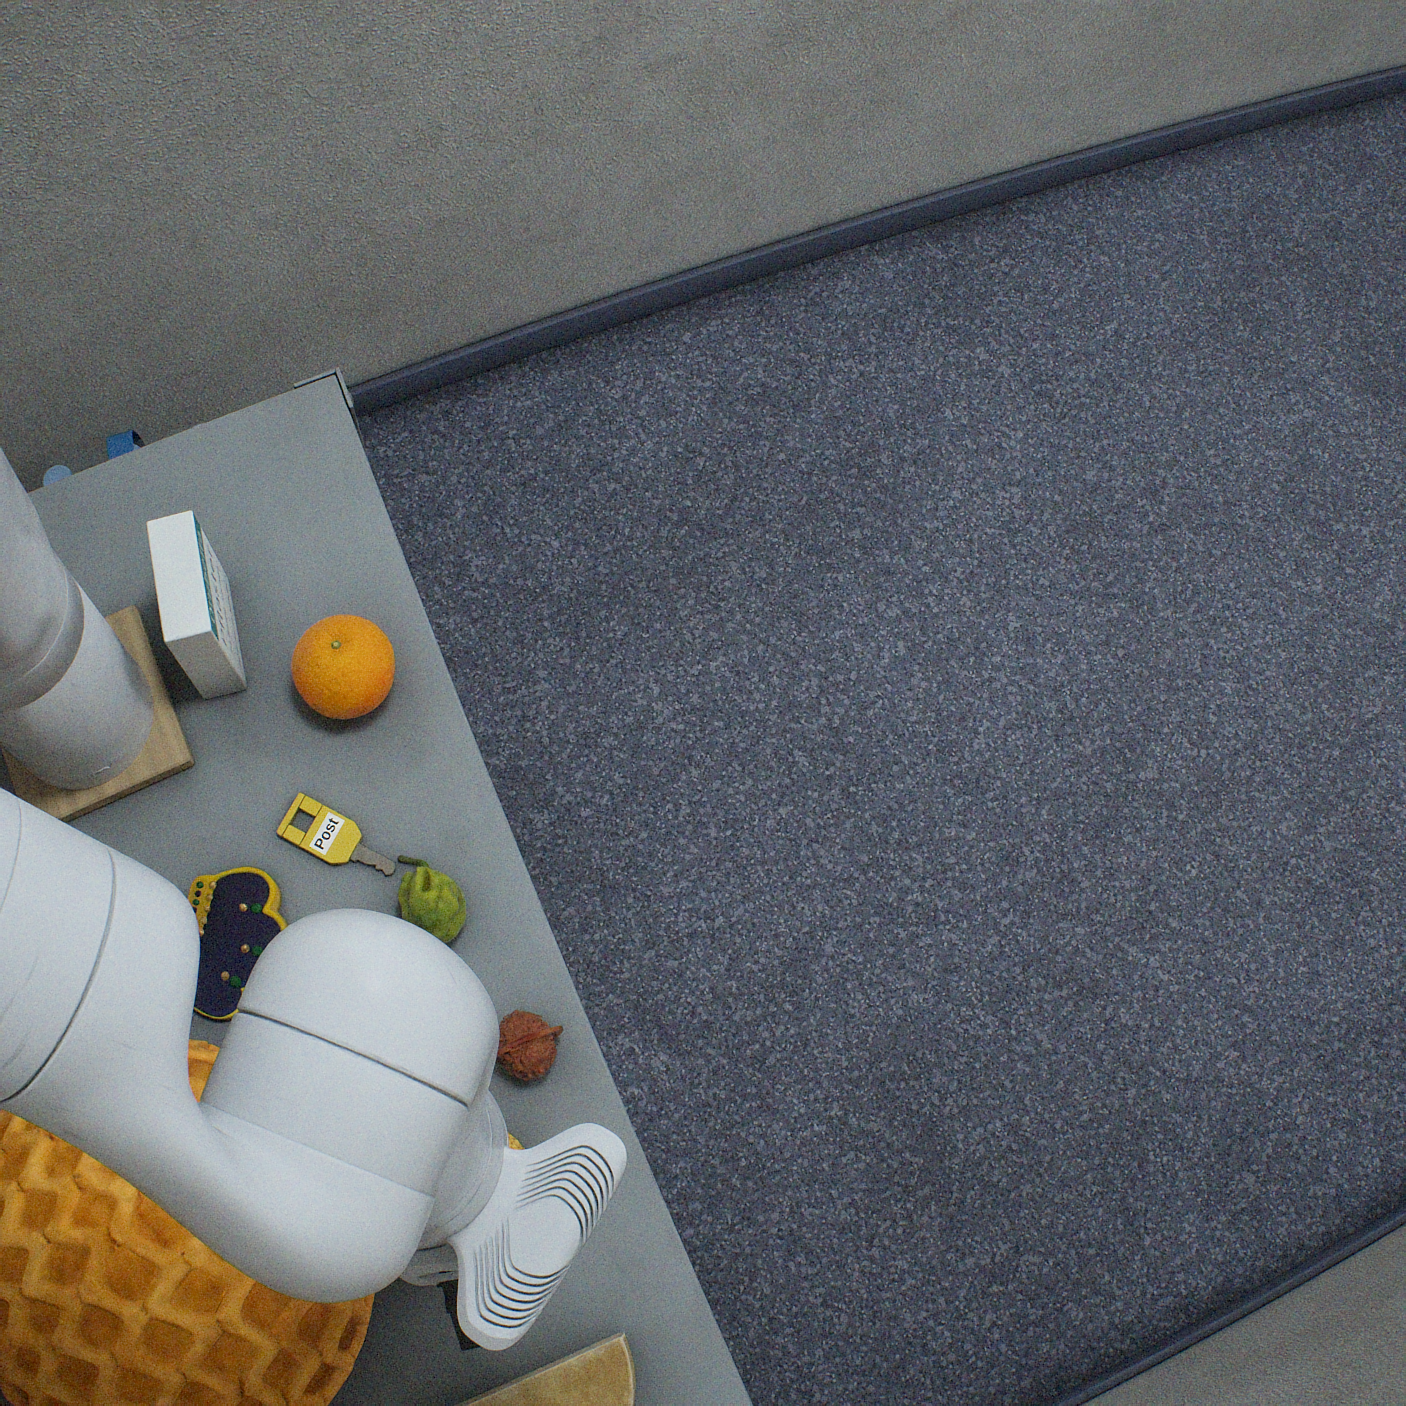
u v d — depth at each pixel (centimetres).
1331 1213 175.2
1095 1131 176.6
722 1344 85.6
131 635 94.7
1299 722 194.2
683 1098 174.8
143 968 36.1
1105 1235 173.0
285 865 92.4
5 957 33.6
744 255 202.6
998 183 210.1
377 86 146.4
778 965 180.3
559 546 194.5
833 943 181.5
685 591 193.8
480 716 187.0
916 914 183.2
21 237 142.3
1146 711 193.1
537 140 164.7
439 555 193.0
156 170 143.0
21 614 70.9
